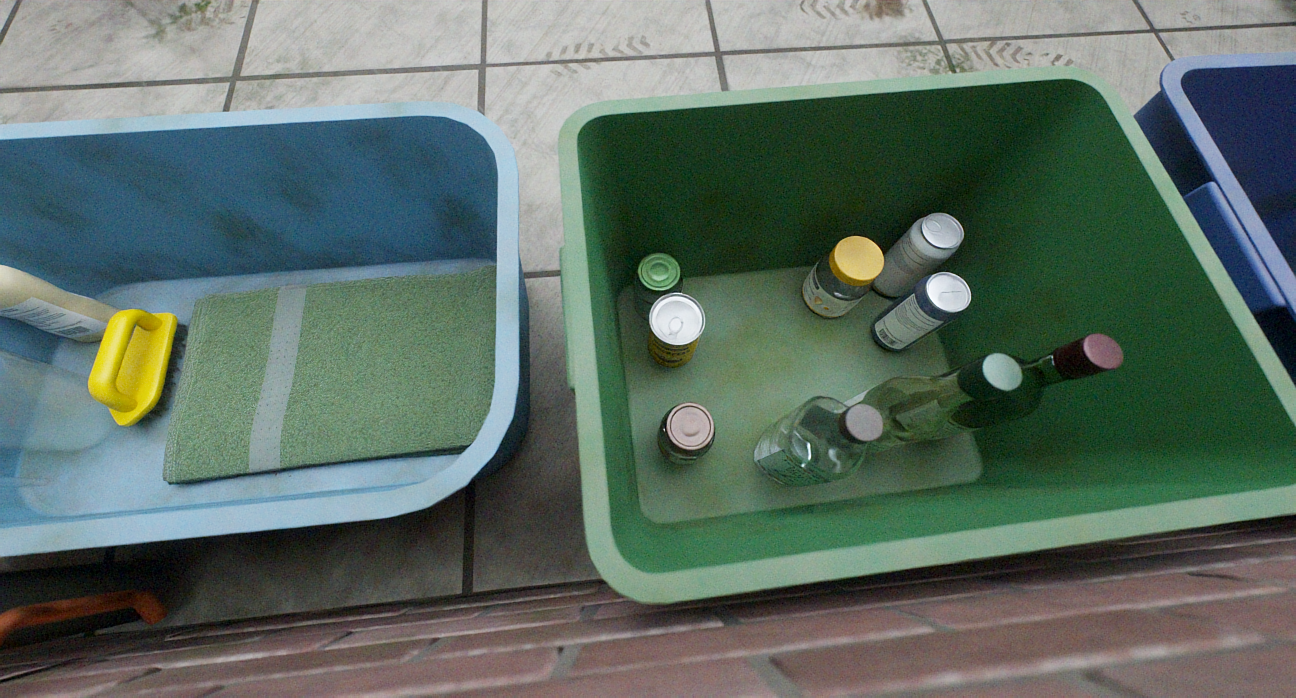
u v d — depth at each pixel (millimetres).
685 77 917
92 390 601
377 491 408
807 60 937
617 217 598
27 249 639
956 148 561
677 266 649
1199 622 238
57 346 696
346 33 937
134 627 588
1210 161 452
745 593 448
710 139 502
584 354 373
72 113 855
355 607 601
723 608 398
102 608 396
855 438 427
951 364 712
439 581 613
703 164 534
